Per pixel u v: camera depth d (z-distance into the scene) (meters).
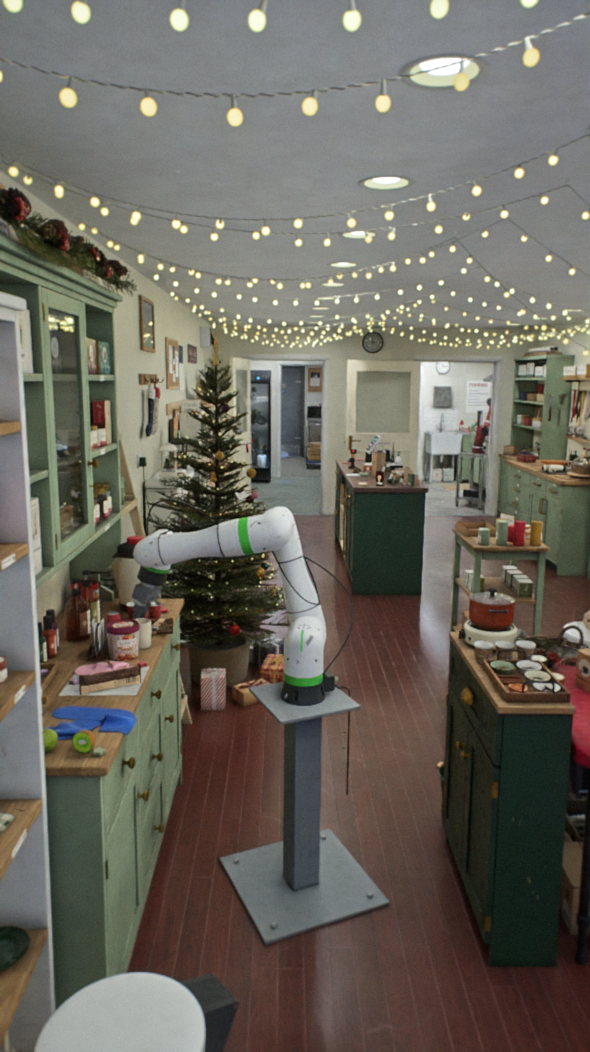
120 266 2.755
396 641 5.239
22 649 1.726
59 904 1.920
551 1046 2.101
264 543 2.467
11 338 1.597
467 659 2.568
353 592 6.352
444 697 4.329
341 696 2.615
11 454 1.642
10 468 1.648
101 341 2.849
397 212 2.981
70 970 1.955
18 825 1.689
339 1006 2.215
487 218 3.085
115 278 2.721
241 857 2.858
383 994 2.259
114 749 1.928
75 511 2.660
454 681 2.765
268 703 2.553
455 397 13.507
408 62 1.585
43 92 1.780
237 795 3.297
